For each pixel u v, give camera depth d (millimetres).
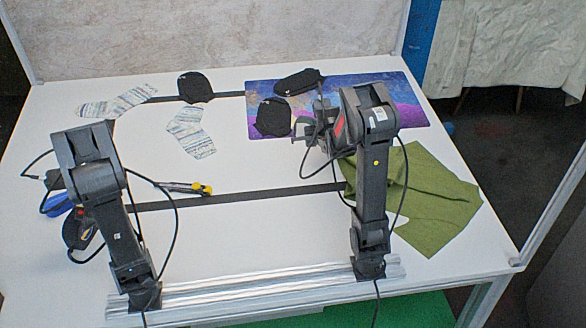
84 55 1603
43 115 1515
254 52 1699
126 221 835
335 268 1088
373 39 1740
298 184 1305
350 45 1742
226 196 1271
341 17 1658
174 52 1649
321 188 1294
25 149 1400
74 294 1057
